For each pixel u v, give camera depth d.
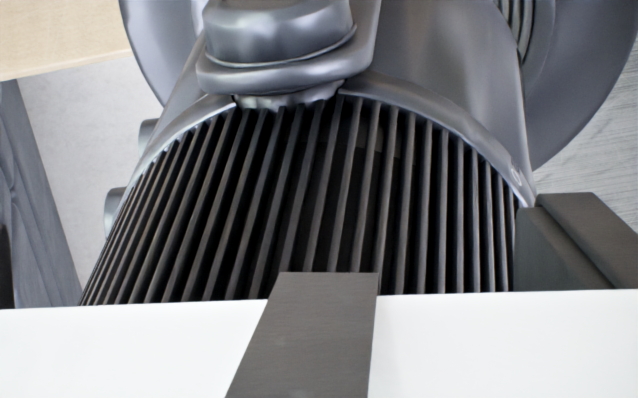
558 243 0.127
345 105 0.188
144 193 0.183
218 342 0.063
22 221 0.664
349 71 0.183
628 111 0.737
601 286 0.115
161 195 0.176
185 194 0.171
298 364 0.054
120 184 0.793
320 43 0.181
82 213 0.805
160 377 0.059
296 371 0.053
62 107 0.747
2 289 0.137
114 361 0.061
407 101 0.189
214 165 0.175
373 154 0.173
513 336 0.063
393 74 0.195
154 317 0.067
